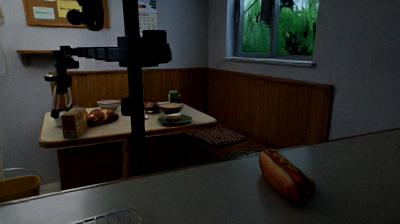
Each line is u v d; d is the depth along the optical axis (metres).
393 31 1.291
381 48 1.342
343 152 0.703
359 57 1.438
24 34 2.203
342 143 0.766
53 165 2.498
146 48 0.947
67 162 2.116
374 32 1.363
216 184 0.538
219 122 2.742
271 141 2.091
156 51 0.974
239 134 2.269
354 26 1.447
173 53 2.723
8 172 2.369
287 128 1.924
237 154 1.848
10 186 2.079
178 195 0.499
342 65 1.525
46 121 1.633
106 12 2.385
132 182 0.547
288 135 1.922
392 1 1.286
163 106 1.821
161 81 2.724
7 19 2.143
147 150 2.355
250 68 2.258
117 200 0.484
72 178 2.151
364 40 1.408
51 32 2.271
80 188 0.525
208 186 0.531
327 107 1.615
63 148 2.061
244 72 2.321
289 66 1.872
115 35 2.470
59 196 0.499
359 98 1.459
